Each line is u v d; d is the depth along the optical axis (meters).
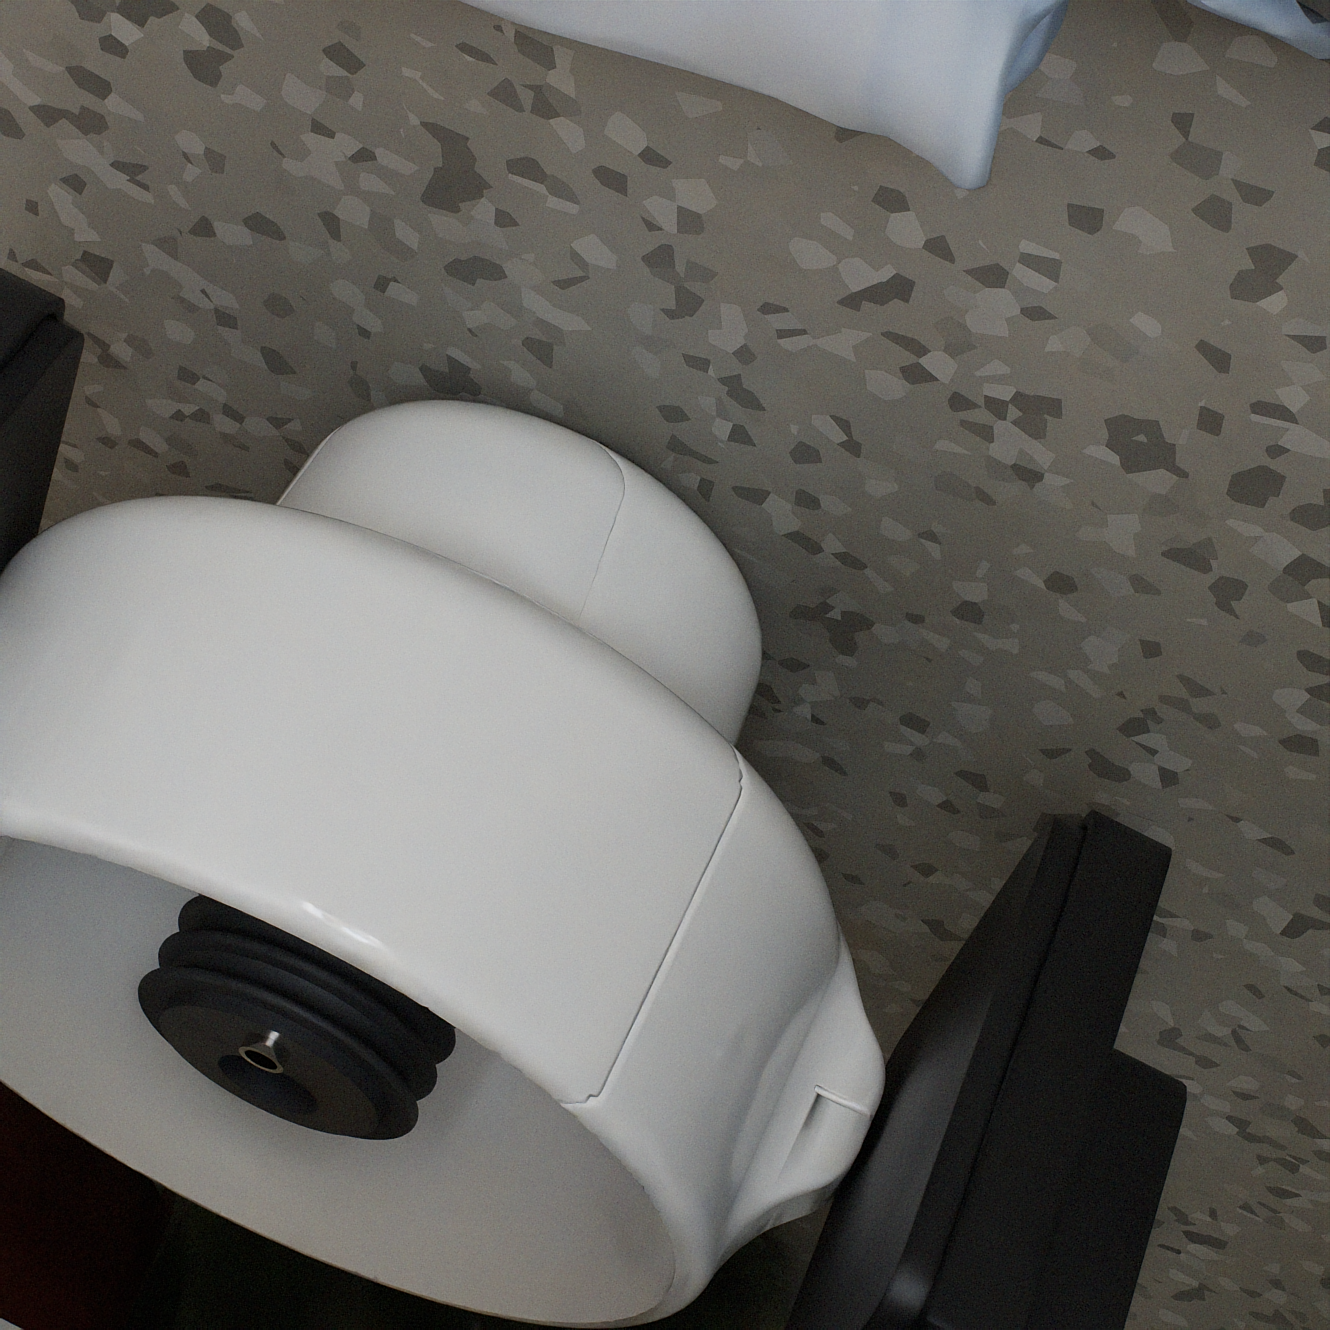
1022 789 0.216
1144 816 0.212
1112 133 0.158
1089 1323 0.169
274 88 0.184
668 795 0.176
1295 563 0.182
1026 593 0.196
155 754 0.170
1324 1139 0.242
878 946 0.246
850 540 0.199
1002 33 0.126
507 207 0.184
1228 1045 0.235
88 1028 0.216
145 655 0.174
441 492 0.193
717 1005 0.178
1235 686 0.195
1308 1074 0.234
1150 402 0.175
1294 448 0.173
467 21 0.171
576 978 0.170
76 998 0.215
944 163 0.133
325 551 0.176
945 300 0.175
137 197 0.200
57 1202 0.336
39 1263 0.332
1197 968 0.227
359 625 0.173
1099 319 0.170
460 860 0.169
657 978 0.174
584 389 0.197
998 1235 0.161
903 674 0.210
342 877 0.166
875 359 0.182
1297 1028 0.229
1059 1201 0.163
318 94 0.183
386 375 0.205
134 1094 0.217
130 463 0.230
